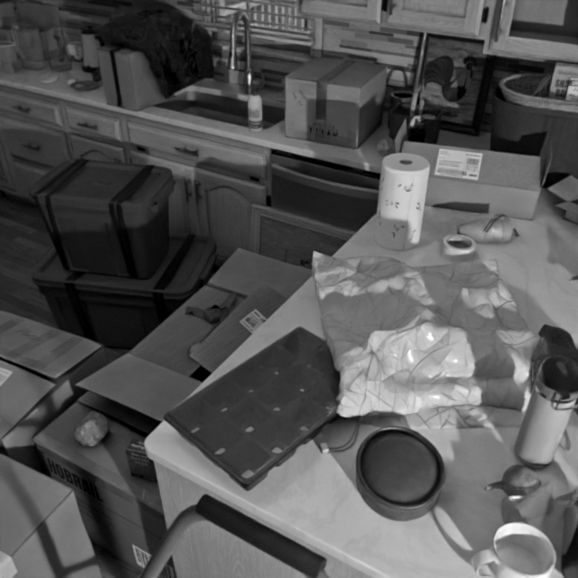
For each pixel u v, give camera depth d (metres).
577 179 2.319
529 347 1.487
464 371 1.445
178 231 3.417
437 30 2.446
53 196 2.545
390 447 1.265
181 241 3.050
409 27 2.511
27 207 4.204
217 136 2.951
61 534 1.722
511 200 2.158
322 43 3.075
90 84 3.431
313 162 2.718
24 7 3.968
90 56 3.601
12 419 1.920
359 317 1.638
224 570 1.479
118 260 2.732
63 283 2.741
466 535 1.169
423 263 1.949
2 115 3.741
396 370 1.465
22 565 1.604
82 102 3.280
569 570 1.066
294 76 2.660
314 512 1.210
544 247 2.030
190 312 2.415
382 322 1.583
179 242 3.043
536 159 2.132
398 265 1.733
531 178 2.122
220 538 1.402
